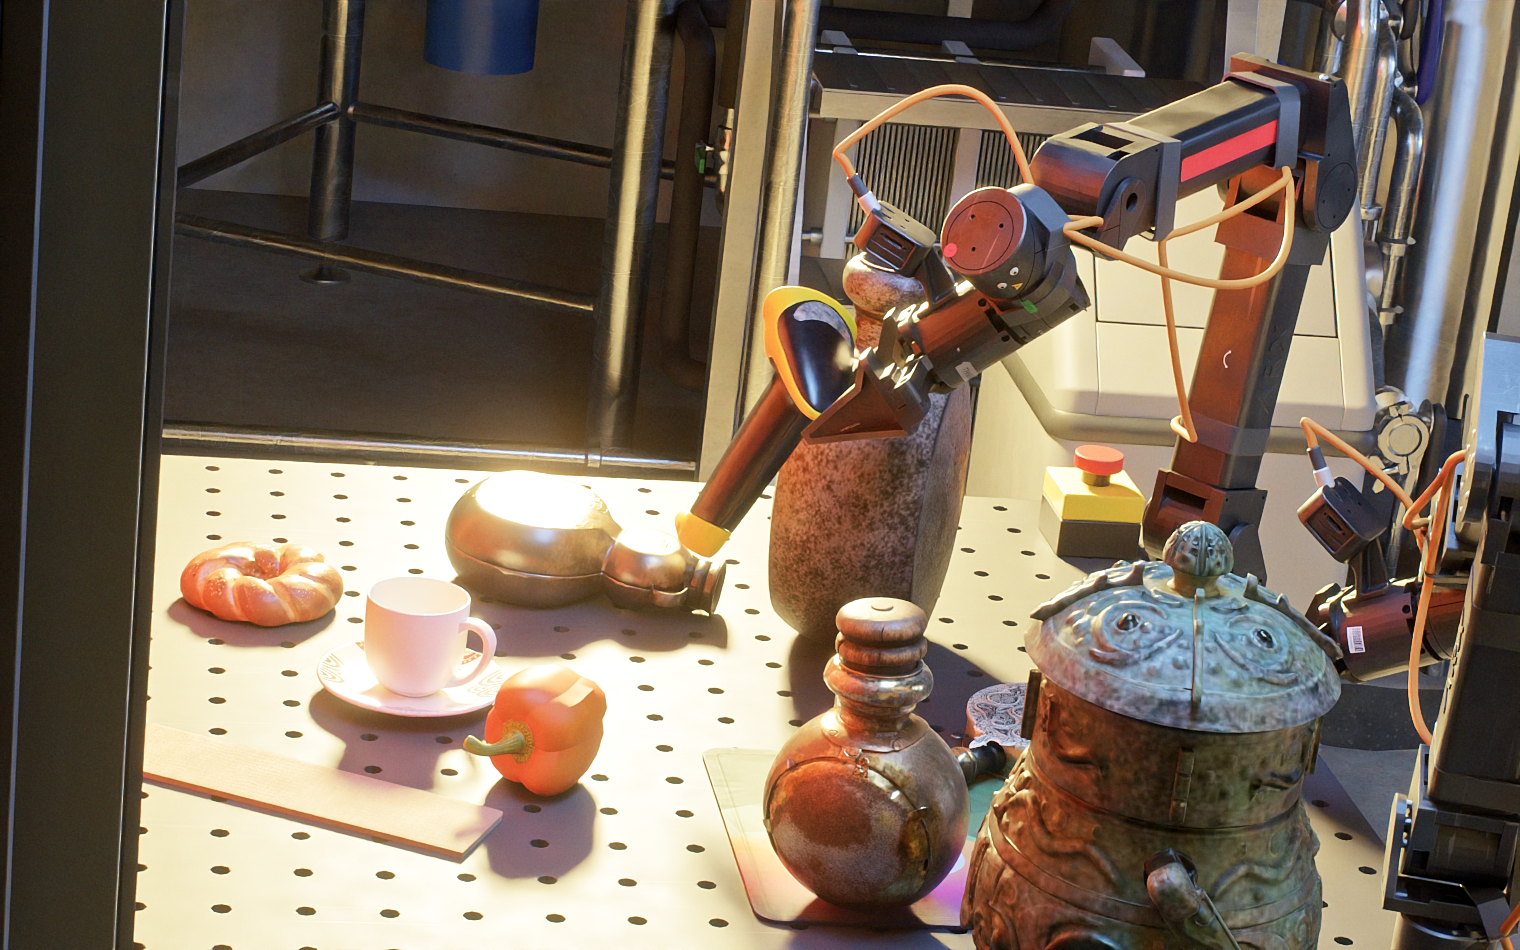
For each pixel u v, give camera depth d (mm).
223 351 5479
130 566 1219
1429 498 2052
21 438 1105
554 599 2568
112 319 1186
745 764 2343
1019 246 2208
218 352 5471
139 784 1560
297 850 2153
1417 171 4780
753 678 2495
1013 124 4096
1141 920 1833
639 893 2149
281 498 2739
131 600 1224
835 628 2495
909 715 2115
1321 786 2422
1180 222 3663
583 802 2265
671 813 2264
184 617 2487
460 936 2068
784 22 3825
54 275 1173
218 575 2492
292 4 6270
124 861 1571
